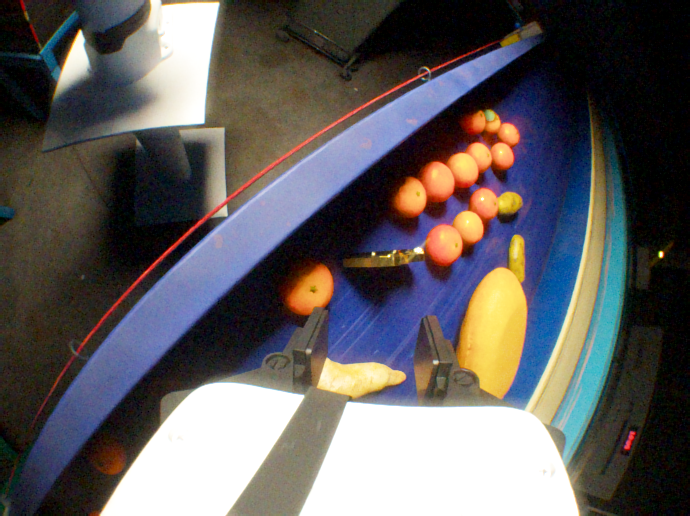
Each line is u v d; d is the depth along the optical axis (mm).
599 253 602
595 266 557
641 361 2139
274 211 159
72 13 227
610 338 440
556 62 1005
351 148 182
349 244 305
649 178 4245
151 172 952
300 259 250
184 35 327
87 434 95
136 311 122
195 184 1045
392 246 332
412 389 353
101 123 281
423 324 117
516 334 332
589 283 506
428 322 115
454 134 393
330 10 905
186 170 913
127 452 181
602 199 699
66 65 217
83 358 228
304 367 96
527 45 420
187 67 340
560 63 1092
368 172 317
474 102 431
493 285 322
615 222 654
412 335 348
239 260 150
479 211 371
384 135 195
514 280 333
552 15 2327
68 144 255
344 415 52
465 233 350
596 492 1261
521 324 337
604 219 702
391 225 331
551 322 448
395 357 336
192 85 348
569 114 894
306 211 168
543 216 564
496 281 323
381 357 326
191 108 352
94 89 263
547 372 371
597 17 1517
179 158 760
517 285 333
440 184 312
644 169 4299
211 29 349
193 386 228
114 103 288
